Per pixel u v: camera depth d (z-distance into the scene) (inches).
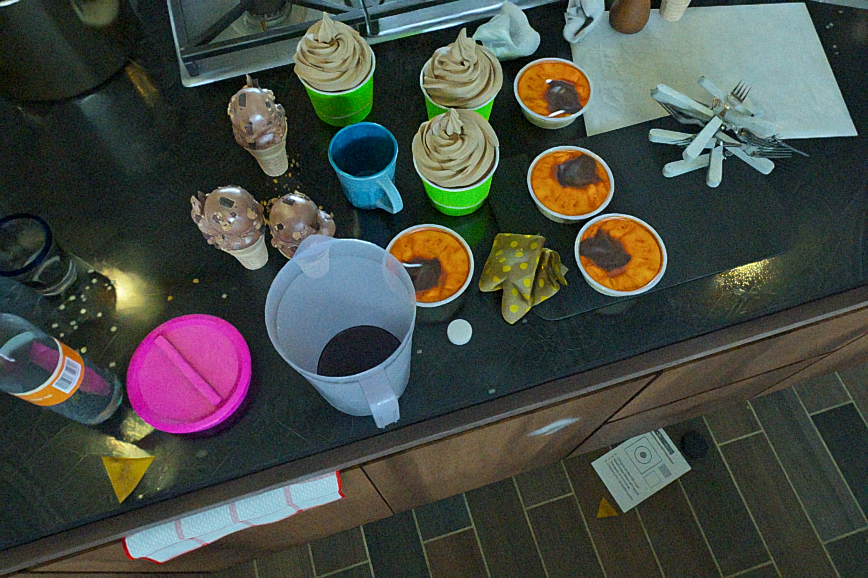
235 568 61.07
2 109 38.48
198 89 39.02
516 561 61.17
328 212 35.37
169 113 38.28
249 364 30.63
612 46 40.24
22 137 37.61
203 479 29.50
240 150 37.13
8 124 38.01
